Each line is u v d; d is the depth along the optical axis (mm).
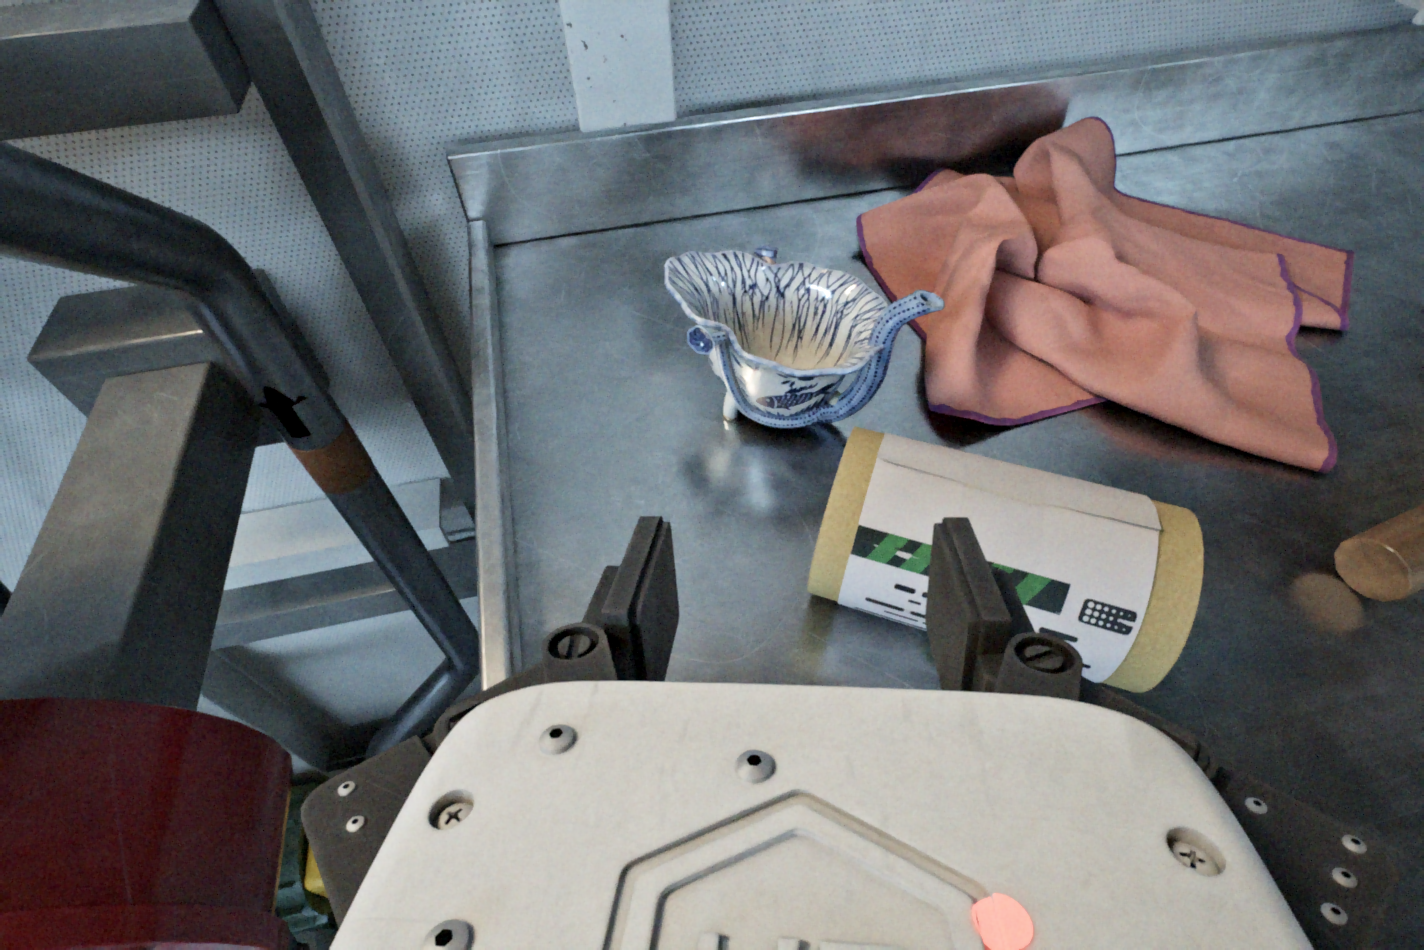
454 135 420
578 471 331
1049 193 449
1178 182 476
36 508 563
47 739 247
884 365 302
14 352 461
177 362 426
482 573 274
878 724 91
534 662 272
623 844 78
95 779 248
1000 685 116
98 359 413
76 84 312
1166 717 255
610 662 126
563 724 94
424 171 432
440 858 79
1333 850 95
